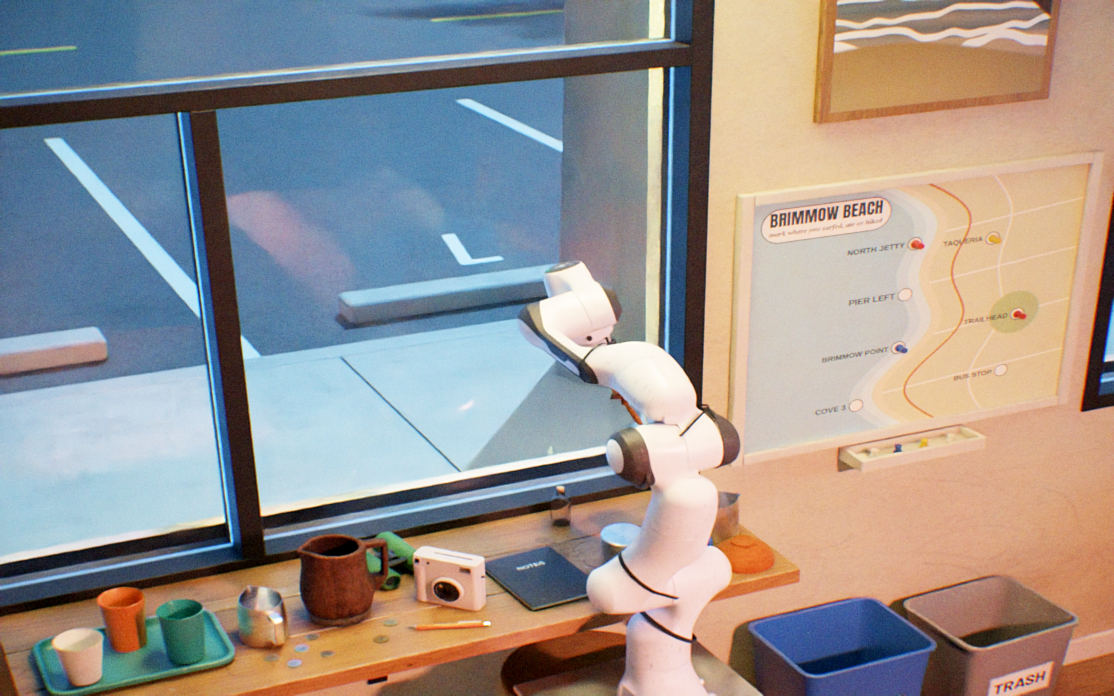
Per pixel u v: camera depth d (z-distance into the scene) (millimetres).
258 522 3240
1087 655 4420
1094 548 4267
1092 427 4071
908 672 3744
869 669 3684
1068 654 4386
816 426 3699
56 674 2908
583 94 5826
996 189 3612
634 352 2812
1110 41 3576
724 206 3363
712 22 3165
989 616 4150
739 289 3437
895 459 3721
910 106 3414
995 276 3719
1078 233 3763
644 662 2958
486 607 3122
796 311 3537
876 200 3495
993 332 3789
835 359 3637
